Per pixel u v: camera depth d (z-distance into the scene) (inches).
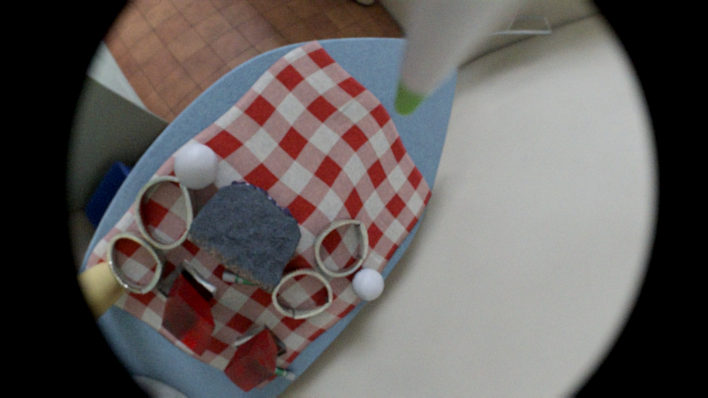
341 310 9.15
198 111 5.66
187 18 23.00
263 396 6.79
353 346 10.78
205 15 25.08
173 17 21.06
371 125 9.47
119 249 3.90
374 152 9.65
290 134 7.61
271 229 6.30
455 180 16.88
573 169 8.10
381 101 9.77
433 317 9.21
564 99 11.65
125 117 14.18
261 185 7.15
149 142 23.04
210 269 6.10
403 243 11.01
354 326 12.21
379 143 9.76
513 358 4.81
